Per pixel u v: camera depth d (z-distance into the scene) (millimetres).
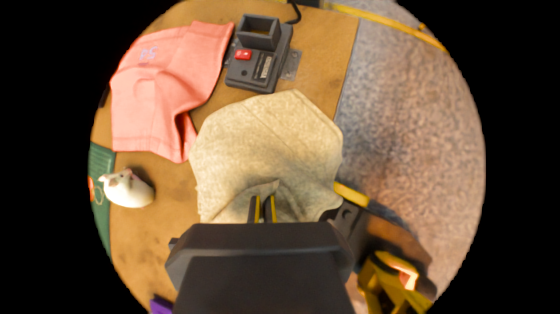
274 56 221
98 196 279
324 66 241
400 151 950
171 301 270
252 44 222
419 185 941
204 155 221
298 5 242
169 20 264
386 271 630
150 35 266
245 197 186
